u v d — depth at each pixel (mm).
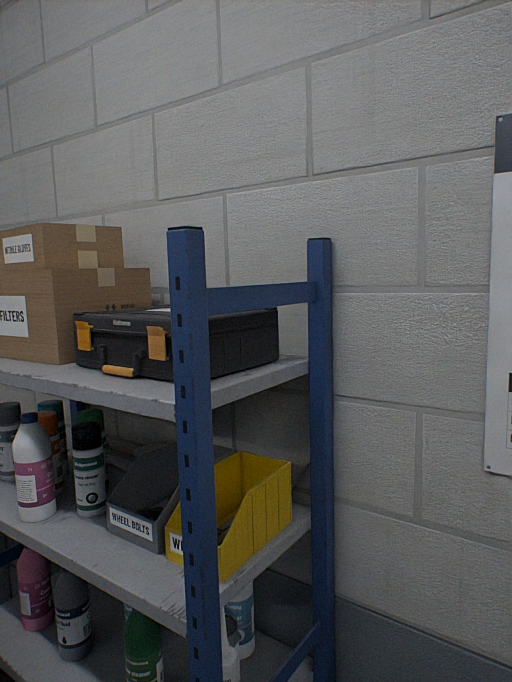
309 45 948
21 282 1042
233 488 1051
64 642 1123
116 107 1291
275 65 997
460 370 856
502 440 825
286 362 965
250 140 1055
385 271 914
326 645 1049
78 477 1046
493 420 829
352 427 995
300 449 1078
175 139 1181
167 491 1123
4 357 1117
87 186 1403
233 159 1087
